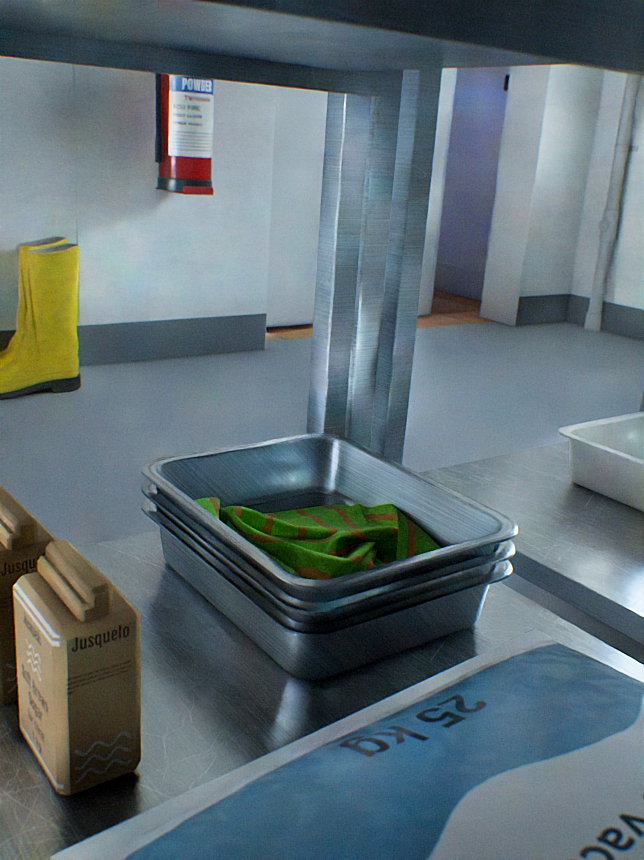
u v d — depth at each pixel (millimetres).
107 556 948
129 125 2405
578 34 468
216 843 452
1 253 2307
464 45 431
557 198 3487
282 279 3125
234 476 989
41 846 563
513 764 486
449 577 776
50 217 2354
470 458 1992
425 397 2454
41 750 619
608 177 3473
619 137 3338
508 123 3452
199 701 717
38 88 2241
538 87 3313
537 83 3314
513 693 569
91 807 598
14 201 2288
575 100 3383
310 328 3252
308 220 3115
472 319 3644
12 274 2340
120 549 966
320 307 1094
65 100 2288
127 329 2572
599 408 2464
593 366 2960
